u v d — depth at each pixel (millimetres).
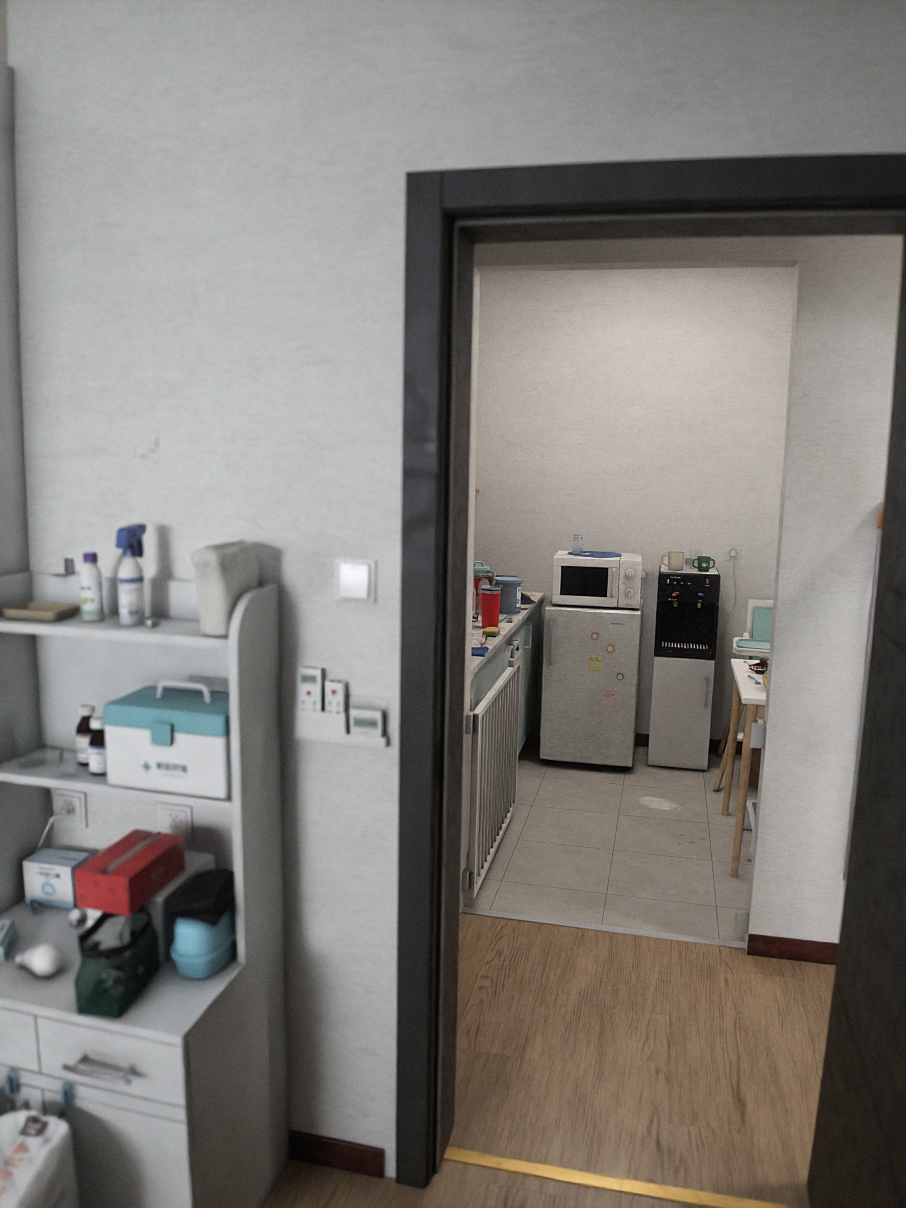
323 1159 2031
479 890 3407
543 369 4982
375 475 1769
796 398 2688
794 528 2745
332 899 1933
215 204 1764
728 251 2671
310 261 1735
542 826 4014
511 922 3173
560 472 5045
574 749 4715
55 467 1937
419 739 1812
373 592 1798
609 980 2818
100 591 1844
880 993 1403
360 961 1940
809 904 2905
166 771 1756
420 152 1655
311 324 1754
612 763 4678
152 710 1745
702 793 4437
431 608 1765
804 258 2624
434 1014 1945
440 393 1714
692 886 3458
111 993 1565
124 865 1708
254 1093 1839
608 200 1574
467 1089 2309
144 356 1848
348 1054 1984
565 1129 2168
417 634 1779
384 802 1869
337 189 1702
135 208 1805
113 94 1780
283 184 1725
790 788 2865
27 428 1940
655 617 5040
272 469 1818
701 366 4783
